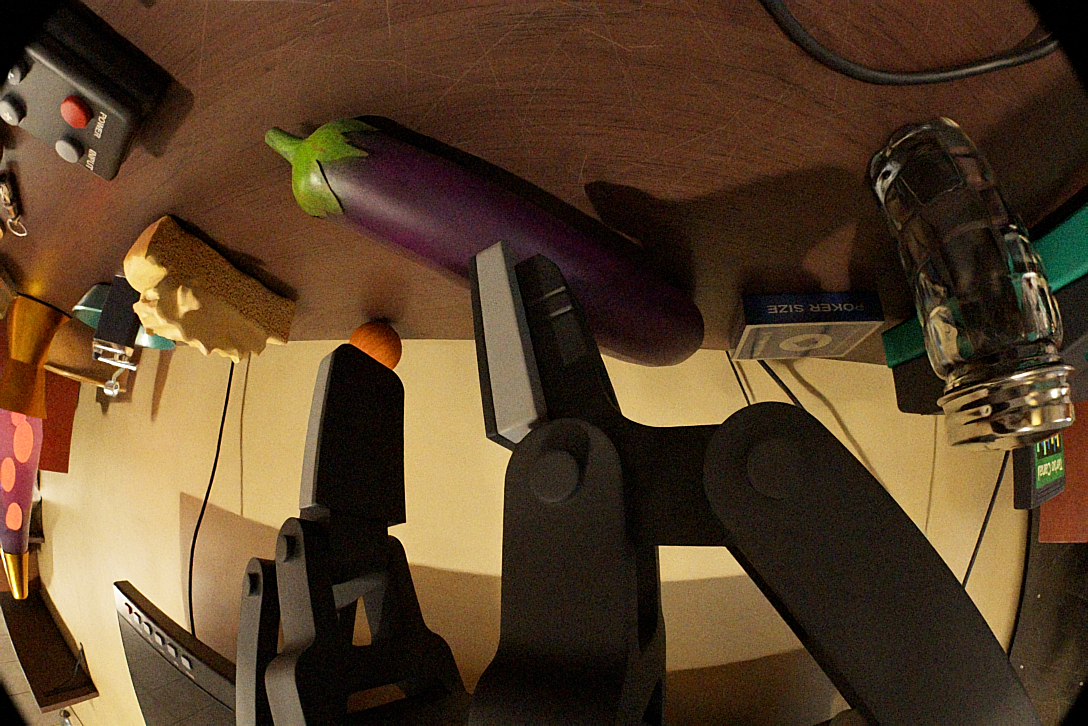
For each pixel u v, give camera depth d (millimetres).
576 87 72
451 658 53
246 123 68
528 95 76
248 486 329
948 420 53
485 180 95
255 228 122
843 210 95
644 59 61
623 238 140
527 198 119
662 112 77
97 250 96
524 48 61
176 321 111
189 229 110
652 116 79
